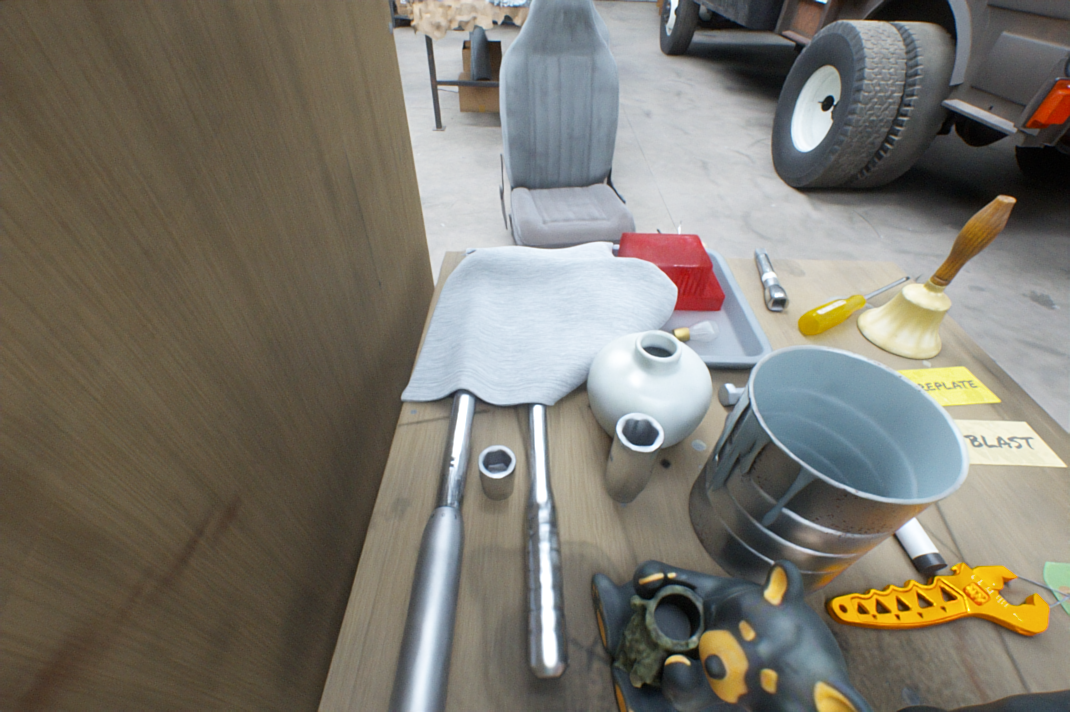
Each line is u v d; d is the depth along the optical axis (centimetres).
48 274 13.6
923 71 212.8
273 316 25.6
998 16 185.5
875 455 30.0
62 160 14.0
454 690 26.5
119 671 16.3
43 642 13.7
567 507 34.9
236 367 22.5
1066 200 268.2
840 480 33.1
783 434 34.9
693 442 39.5
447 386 41.1
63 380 14.1
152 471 17.6
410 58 482.2
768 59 524.1
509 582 30.8
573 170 207.8
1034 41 172.0
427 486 35.8
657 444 29.9
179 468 18.9
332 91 32.5
